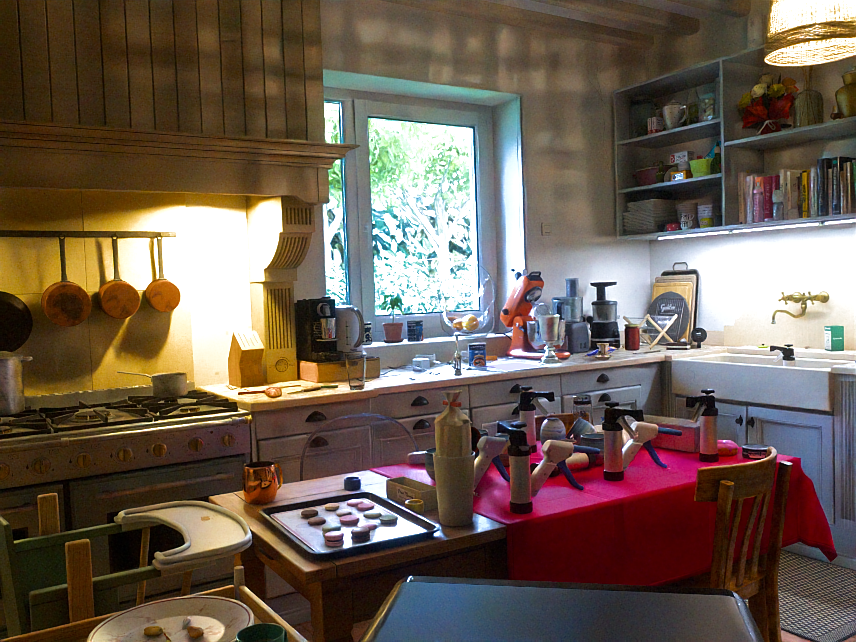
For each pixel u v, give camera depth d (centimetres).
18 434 256.4
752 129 433.2
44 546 179.1
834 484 353.1
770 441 379.4
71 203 324.7
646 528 205.1
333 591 165.0
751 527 214.5
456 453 182.5
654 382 427.0
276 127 311.3
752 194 417.5
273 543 175.9
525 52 454.4
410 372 382.6
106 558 266.9
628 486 213.1
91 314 329.9
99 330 331.8
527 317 438.4
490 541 186.3
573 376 394.0
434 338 445.7
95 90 275.1
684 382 415.5
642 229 473.6
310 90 318.8
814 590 323.8
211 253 358.7
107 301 324.7
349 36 393.6
